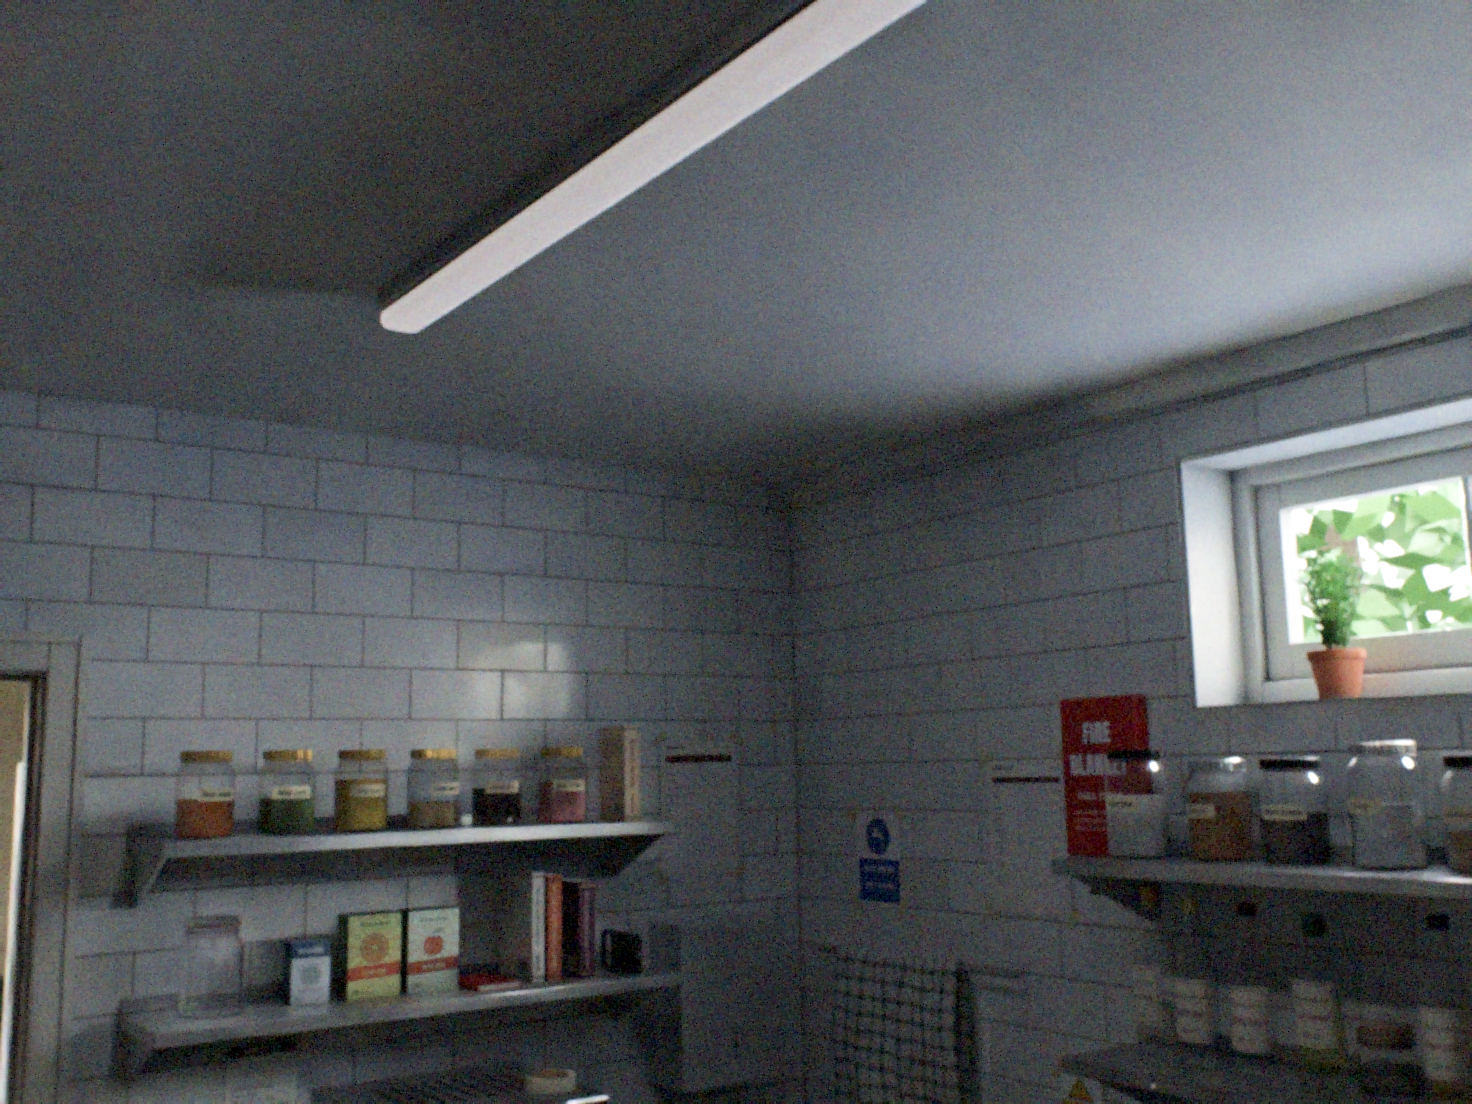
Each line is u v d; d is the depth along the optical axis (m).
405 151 1.604
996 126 1.571
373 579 2.884
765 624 3.436
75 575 2.564
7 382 2.495
